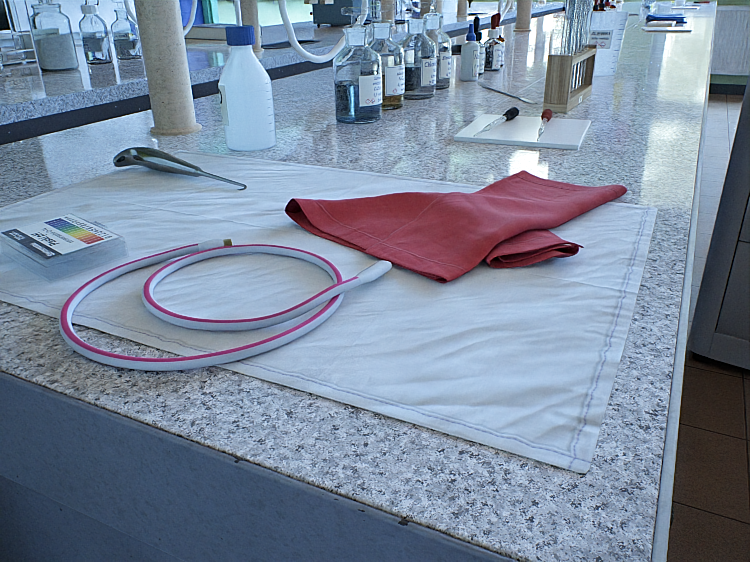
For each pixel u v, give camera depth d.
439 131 0.829
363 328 0.361
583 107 0.964
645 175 0.630
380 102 0.883
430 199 0.530
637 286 0.403
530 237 0.459
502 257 0.443
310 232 0.497
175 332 0.361
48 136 0.843
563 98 0.918
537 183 0.604
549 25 2.622
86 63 1.631
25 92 1.199
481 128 0.814
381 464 0.260
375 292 0.402
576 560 0.216
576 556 0.217
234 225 0.517
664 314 0.371
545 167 0.663
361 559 0.250
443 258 0.437
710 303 1.808
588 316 0.369
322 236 0.489
